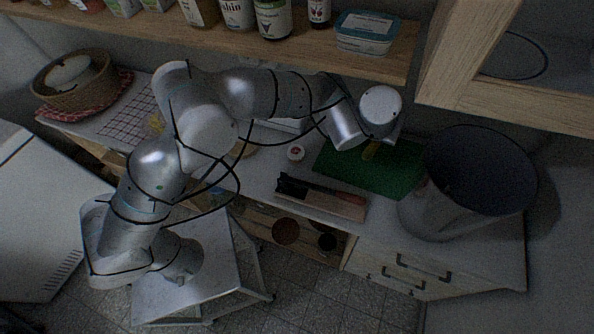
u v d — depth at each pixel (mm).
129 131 1088
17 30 1442
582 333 500
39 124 1667
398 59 559
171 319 996
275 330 1377
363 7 670
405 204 703
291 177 813
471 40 360
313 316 1399
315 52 596
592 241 538
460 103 449
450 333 1006
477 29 347
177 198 452
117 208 451
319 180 886
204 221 981
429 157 698
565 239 608
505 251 714
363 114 599
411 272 970
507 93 402
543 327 594
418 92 464
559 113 396
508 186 590
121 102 1197
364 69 550
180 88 399
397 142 940
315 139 984
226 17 631
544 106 396
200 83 419
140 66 1305
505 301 751
